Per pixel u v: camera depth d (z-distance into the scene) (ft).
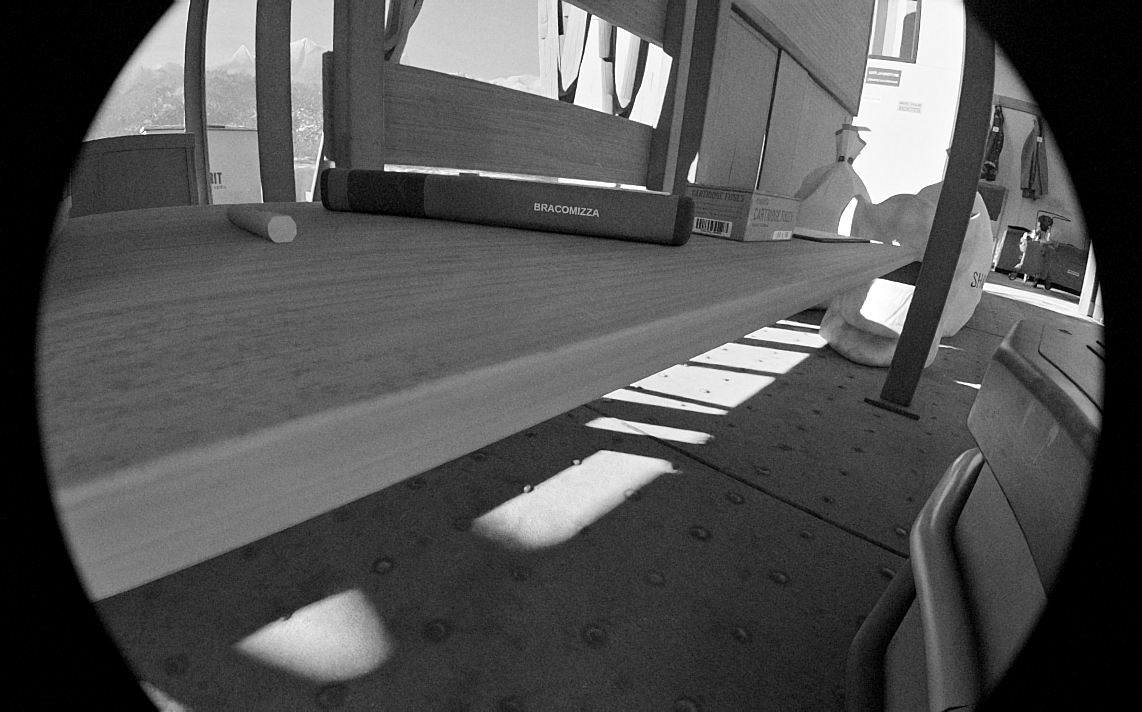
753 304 0.597
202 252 0.573
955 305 3.698
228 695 0.790
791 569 1.281
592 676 0.947
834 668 0.980
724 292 0.586
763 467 1.770
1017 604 0.361
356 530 1.283
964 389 2.825
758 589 1.206
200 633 0.904
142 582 0.172
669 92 3.326
